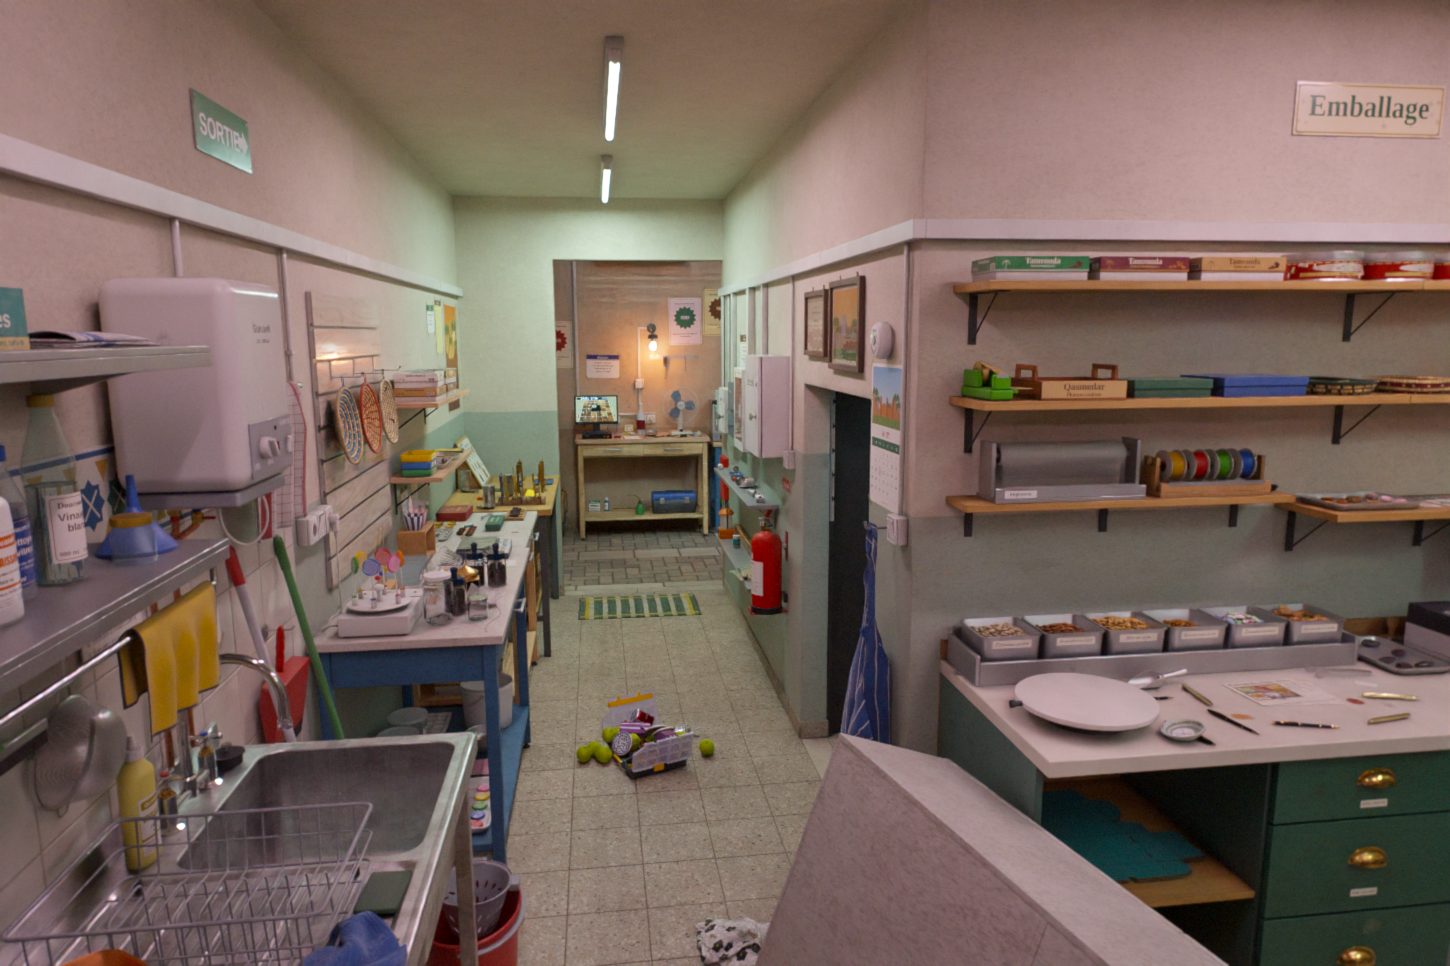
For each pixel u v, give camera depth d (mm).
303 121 2899
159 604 1861
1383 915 2266
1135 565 2719
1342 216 2630
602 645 5458
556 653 5326
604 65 3098
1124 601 2733
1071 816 2559
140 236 1835
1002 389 2344
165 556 1470
